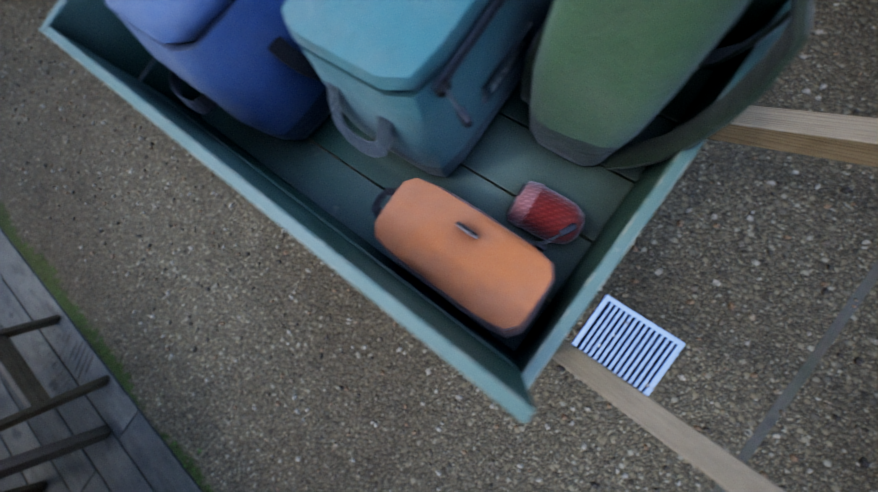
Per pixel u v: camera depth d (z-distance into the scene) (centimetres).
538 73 34.5
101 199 124.6
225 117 66.8
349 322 92.8
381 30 29.7
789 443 66.3
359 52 30.2
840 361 66.5
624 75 27.7
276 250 102.5
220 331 102.5
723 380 70.5
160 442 100.5
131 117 128.1
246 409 96.0
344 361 91.3
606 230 42.7
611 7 23.8
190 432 99.1
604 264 34.2
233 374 98.9
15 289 127.0
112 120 130.4
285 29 42.3
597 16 24.8
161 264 112.5
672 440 36.1
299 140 61.5
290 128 53.5
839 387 65.9
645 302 76.4
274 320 98.6
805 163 73.4
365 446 86.1
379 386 87.8
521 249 36.2
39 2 156.4
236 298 103.1
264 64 42.8
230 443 95.4
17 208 135.4
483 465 78.8
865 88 73.1
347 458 86.7
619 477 72.0
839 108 73.6
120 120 129.3
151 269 113.1
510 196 50.4
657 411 37.8
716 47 43.5
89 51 47.6
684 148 33.8
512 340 46.9
